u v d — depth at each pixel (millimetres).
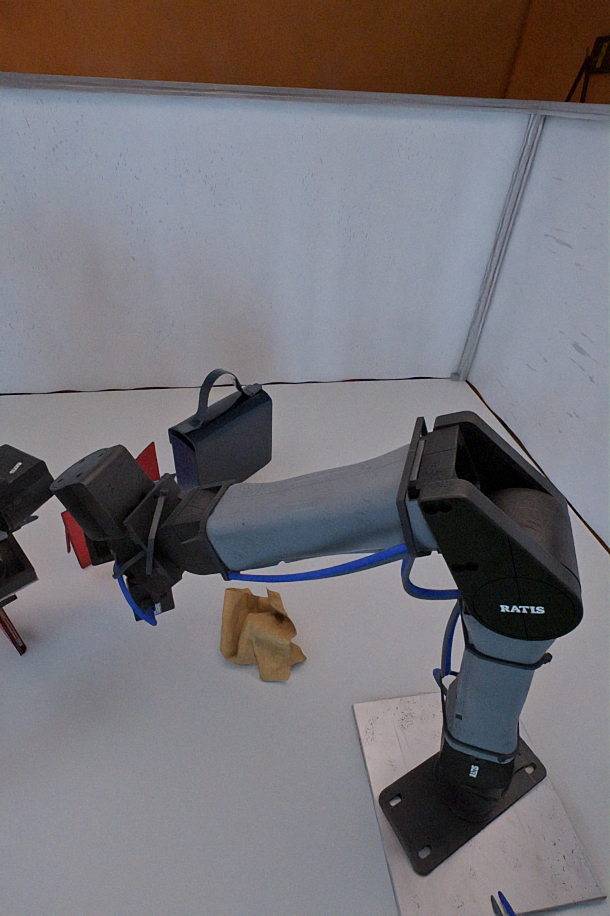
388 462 300
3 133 814
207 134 857
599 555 799
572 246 854
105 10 1780
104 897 442
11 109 794
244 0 1806
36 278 971
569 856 473
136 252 967
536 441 992
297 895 448
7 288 969
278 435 1031
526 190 970
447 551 261
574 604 252
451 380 1258
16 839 472
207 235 965
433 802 495
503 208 1016
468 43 1967
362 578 743
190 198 917
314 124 870
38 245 929
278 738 555
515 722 372
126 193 898
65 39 1817
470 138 925
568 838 484
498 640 309
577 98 1668
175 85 787
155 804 499
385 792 500
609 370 787
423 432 323
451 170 954
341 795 513
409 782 508
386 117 883
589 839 492
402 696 600
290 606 698
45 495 484
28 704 573
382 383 1228
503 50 1995
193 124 845
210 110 836
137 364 1123
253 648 613
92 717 564
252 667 622
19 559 517
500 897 445
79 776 516
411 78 2017
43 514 819
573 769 542
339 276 1055
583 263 834
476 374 1222
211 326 1089
